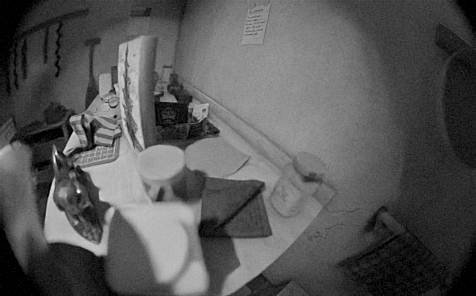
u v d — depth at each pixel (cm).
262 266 21.1
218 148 50.9
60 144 59.6
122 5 60.0
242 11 48.8
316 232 42.1
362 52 23.3
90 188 22.1
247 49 52.3
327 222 38.6
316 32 30.6
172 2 88.5
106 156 32.1
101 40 67.2
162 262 8.3
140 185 29.7
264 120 53.3
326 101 34.5
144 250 8.5
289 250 53.4
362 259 21.4
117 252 7.0
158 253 8.8
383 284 13.4
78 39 48.0
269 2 37.9
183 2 94.7
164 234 10.6
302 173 27.1
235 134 62.9
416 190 16.9
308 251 45.2
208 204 28.1
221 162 44.9
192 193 32.8
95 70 78.4
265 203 35.3
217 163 43.9
